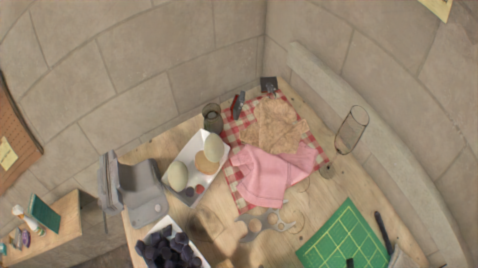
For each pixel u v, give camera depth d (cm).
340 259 36.3
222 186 49.3
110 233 89.7
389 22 31.0
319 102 63.2
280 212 45.2
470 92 15.6
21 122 25.9
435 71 23.7
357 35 40.7
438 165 26.8
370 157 48.8
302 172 49.2
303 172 49.3
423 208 29.4
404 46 29.6
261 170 50.5
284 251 39.1
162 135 58.8
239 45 73.8
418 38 25.5
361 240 38.5
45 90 32.2
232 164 53.3
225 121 62.9
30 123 30.4
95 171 61.8
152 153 54.4
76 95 42.4
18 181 29.0
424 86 27.5
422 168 31.4
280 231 41.8
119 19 41.2
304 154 55.0
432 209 26.5
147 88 60.2
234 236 41.3
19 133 25.6
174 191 46.7
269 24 72.6
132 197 38.4
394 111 37.4
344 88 47.7
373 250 36.2
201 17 57.6
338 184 49.4
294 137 55.1
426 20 22.0
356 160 54.1
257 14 69.5
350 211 43.9
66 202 52.0
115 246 100.9
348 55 45.8
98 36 39.2
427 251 29.6
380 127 39.5
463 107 18.1
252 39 75.7
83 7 31.4
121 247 104.3
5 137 19.2
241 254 38.7
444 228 22.1
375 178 48.5
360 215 42.8
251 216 44.1
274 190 48.5
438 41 20.9
